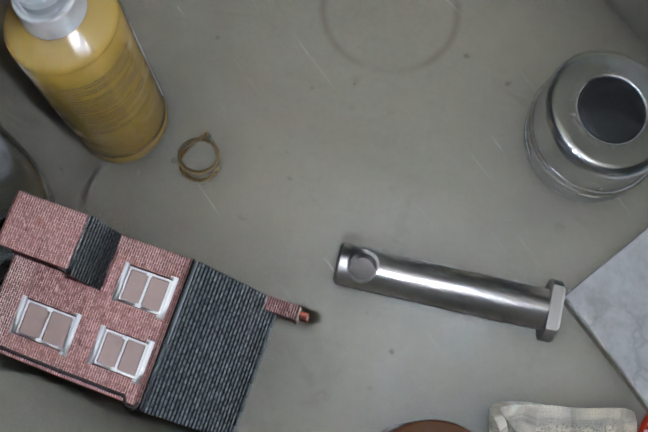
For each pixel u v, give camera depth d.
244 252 0.401
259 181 0.410
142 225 0.405
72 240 0.311
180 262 0.329
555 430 0.373
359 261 0.399
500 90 0.420
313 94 0.421
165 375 0.319
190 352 0.327
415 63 0.424
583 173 0.369
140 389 0.316
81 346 0.321
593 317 0.384
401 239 0.402
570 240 0.400
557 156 0.374
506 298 0.374
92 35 0.305
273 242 0.402
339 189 0.408
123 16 0.319
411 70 0.423
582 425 0.373
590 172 0.365
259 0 0.435
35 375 0.388
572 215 0.403
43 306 0.327
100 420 0.382
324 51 0.427
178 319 0.322
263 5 0.434
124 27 0.320
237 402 0.345
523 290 0.376
